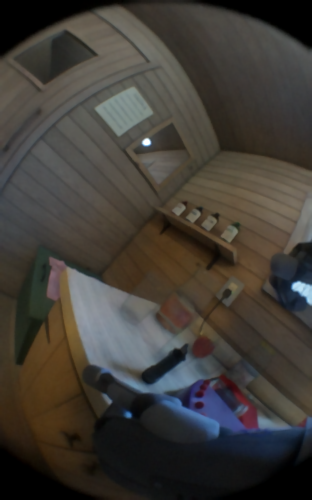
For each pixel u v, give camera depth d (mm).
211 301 606
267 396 257
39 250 640
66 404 113
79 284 260
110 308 281
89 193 754
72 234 815
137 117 623
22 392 191
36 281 470
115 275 1013
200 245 773
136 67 365
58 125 426
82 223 823
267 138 647
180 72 485
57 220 713
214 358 432
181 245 844
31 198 553
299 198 544
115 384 55
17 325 468
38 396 147
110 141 647
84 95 379
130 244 1087
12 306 625
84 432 75
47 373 167
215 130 943
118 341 208
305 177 550
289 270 72
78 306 205
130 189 894
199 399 119
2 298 578
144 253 968
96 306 247
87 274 934
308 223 475
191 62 375
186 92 627
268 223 612
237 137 852
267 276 517
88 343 156
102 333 196
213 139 1005
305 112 241
